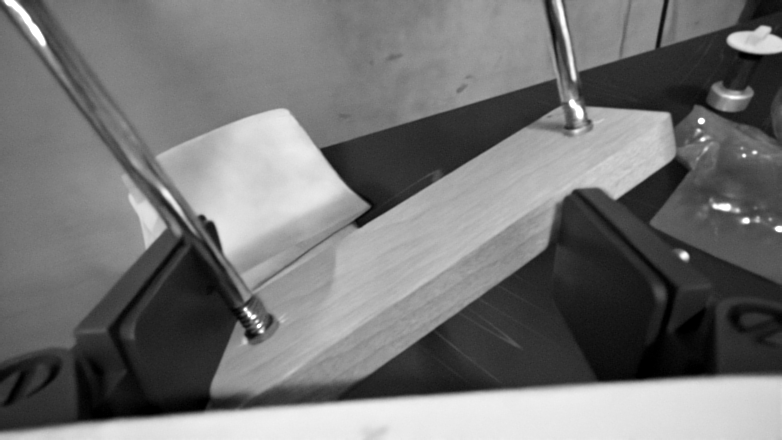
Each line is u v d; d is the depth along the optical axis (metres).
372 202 0.360
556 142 0.122
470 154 0.396
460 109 0.454
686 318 0.066
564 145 0.119
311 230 0.334
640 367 0.072
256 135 0.366
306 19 0.516
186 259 0.084
